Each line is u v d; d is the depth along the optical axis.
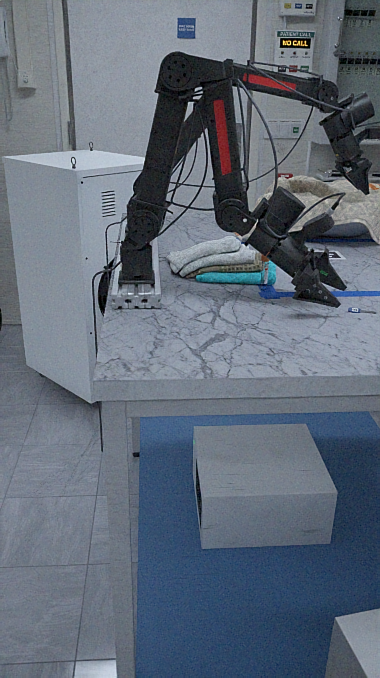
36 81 2.774
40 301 2.406
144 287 1.083
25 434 2.265
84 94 2.809
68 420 2.363
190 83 0.938
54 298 2.320
